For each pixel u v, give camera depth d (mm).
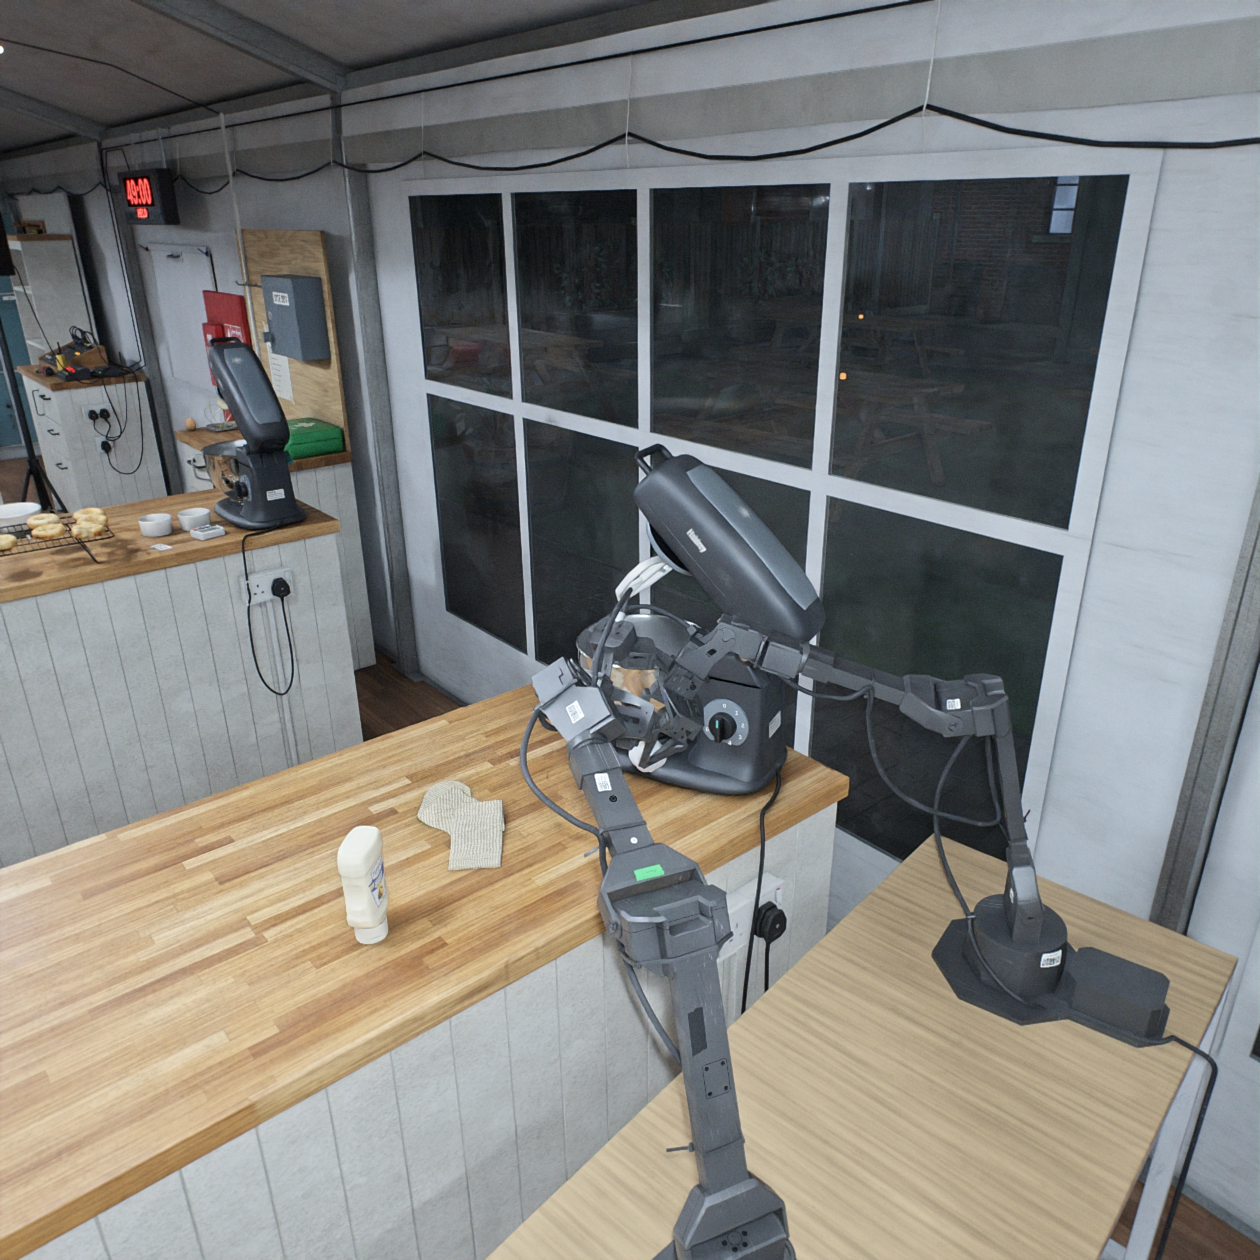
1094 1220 1048
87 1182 953
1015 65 1565
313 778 1630
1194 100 1457
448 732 1770
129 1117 1021
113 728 2762
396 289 3428
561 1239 1033
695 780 1570
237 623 2903
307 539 2965
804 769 1645
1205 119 1453
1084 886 1949
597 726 1037
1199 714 1687
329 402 3854
